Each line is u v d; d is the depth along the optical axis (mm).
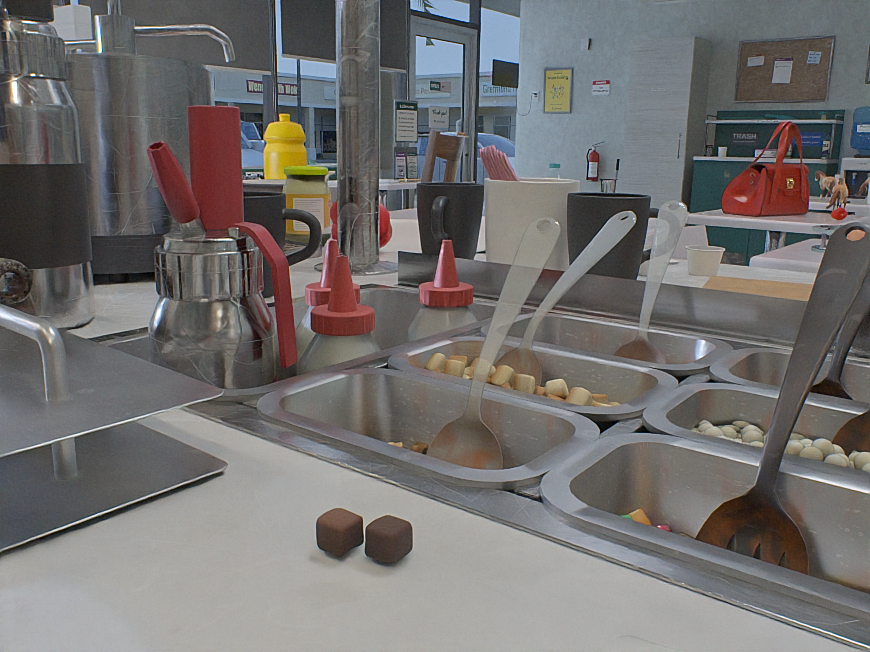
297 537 286
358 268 867
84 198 590
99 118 737
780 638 231
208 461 341
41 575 257
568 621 238
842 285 357
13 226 550
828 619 237
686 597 251
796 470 340
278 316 494
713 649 225
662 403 427
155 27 841
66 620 234
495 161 876
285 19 5639
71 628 230
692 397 444
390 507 311
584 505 304
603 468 353
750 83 7003
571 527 293
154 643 224
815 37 6615
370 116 846
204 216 500
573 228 785
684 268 944
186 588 252
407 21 6723
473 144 7795
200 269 478
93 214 757
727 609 245
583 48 7896
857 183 6312
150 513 302
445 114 7444
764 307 581
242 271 491
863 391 509
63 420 293
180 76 771
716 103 7228
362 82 833
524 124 8493
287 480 334
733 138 7167
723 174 6789
